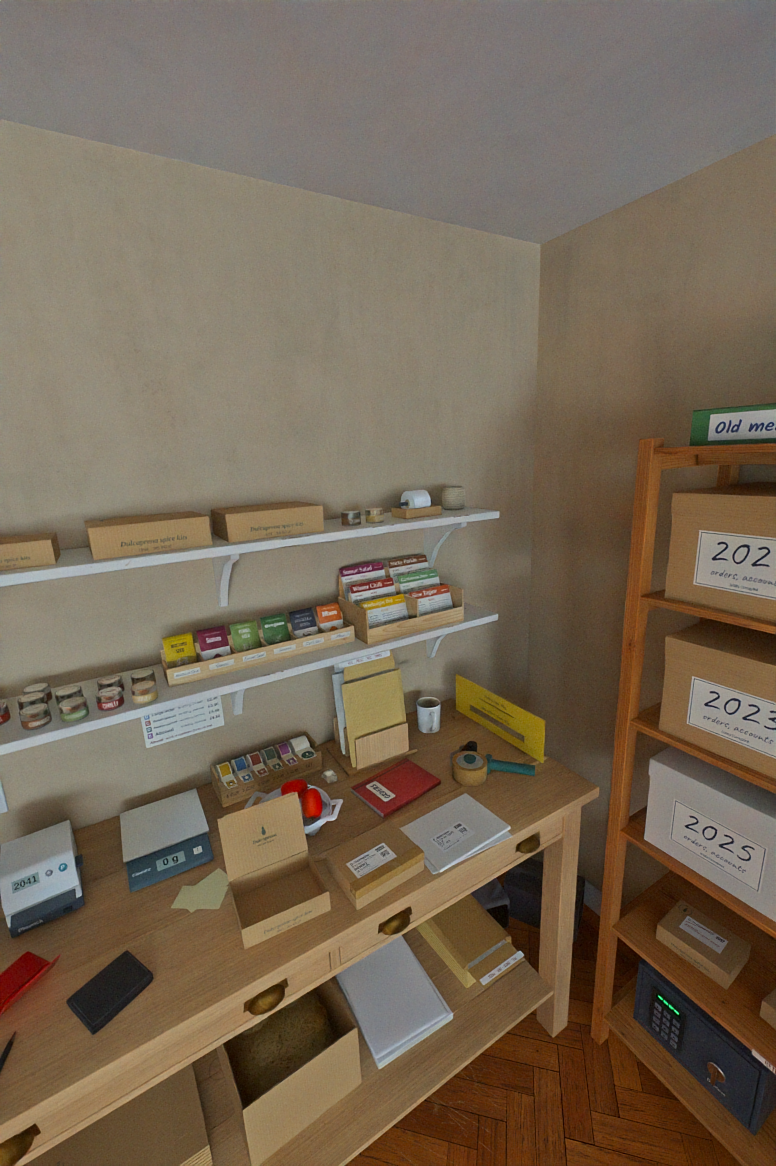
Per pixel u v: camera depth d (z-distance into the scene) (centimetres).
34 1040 83.9
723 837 115.5
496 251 164.5
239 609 143.5
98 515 120.9
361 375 148.7
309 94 96.2
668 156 122.9
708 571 108.6
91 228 109.6
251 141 109.6
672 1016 140.8
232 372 130.1
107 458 119.6
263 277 129.5
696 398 139.4
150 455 124.1
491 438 178.8
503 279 168.1
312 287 136.4
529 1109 143.4
